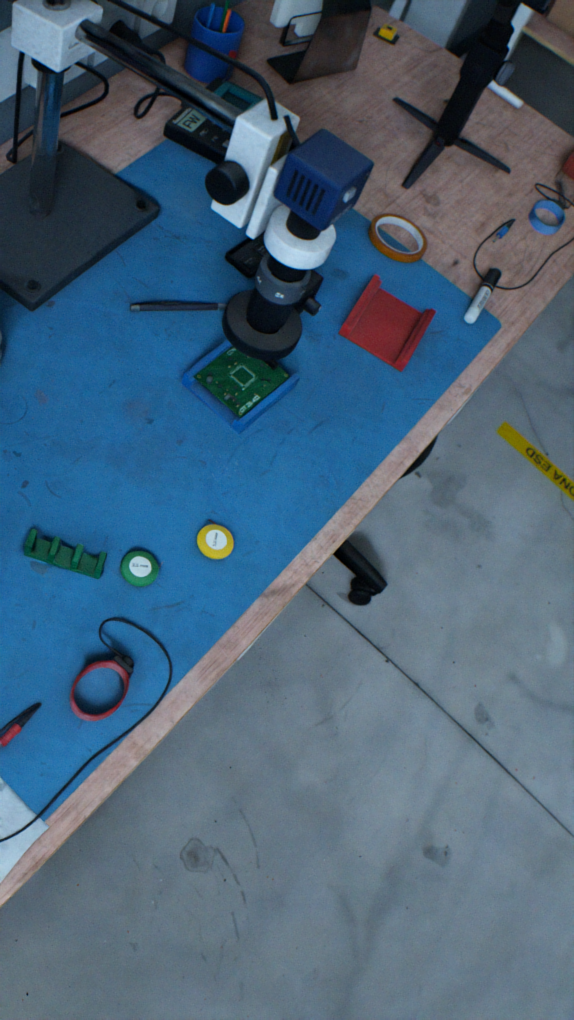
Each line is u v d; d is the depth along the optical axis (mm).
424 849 1730
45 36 874
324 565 1908
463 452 2008
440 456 2002
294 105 1299
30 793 963
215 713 1805
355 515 1073
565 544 1945
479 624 1877
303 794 1759
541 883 1710
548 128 1324
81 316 1148
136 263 1178
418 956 1666
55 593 1030
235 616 1027
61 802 961
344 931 1680
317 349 1144
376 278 1159
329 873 1714
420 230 1209
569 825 1747
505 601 1896
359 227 1217
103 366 1124
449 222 1233
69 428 1095
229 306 1029
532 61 2514
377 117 1301
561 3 2085
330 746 1790
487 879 1712
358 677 1834
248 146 813
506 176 1275
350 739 1795
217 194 854
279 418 1109
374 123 1295
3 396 1107
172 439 1095
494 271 1182
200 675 1007
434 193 1251
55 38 866
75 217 1176
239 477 1081
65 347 1132
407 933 1680
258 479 1081
